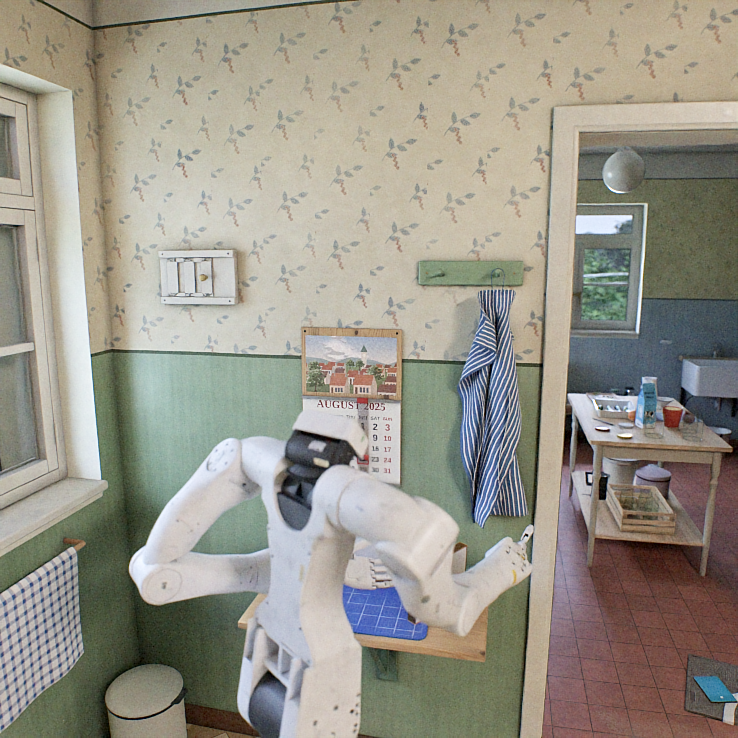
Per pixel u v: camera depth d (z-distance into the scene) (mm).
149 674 1981
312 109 1764
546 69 1608
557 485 1787
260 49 1766
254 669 1115
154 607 2207
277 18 1739
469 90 1660
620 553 3608
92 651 1985
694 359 5465
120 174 1934
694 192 5349
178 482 2087
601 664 2601
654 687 2446
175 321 1981
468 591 1081
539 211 1676
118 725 1857
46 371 1923
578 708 2340
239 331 1937
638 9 1532
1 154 1885
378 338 1834
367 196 1773
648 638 2777
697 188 5337
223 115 1825
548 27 1588
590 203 5561
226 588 1246
